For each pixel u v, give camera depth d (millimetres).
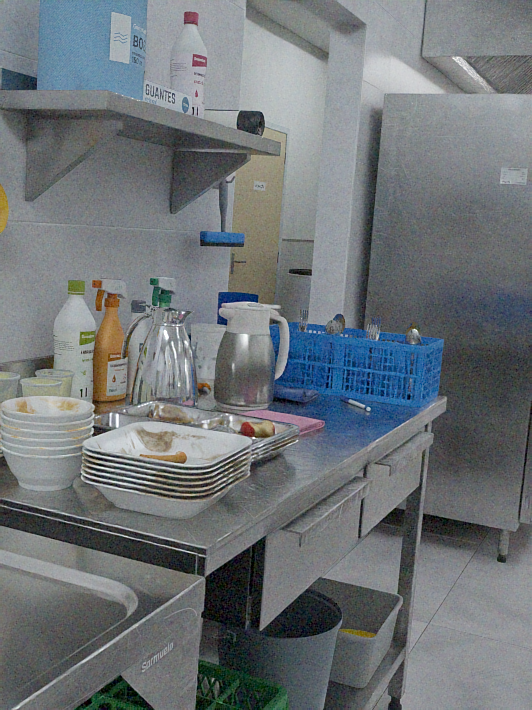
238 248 6744
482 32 3992
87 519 1159
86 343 1775
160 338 1753
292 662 1783
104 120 1630
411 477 2039
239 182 6622
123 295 1920
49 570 997
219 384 1925
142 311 1990
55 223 1831
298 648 1779
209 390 2119
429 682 2545
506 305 3412
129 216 2074
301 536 1306
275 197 7254
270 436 1540
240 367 1895
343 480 1556
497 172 3377
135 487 1153
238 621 1310
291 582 1387
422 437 1992
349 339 2137
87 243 1937
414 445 1909
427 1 4081
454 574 3388
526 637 2885
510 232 3378
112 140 1975
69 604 926
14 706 706
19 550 1032
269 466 1477
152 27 2065
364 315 3826
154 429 1339
